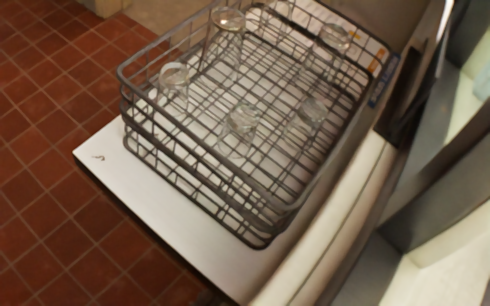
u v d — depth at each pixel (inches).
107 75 74.52
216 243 18.25
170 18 85.02
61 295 48.60
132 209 19.66
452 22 16.26
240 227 17.58
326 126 22.48
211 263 17.59
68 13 87.41
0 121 68.17
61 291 48.98
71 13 87.25
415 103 13.21
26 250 52.95
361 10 38.32
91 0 84.58
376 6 36.32
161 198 20.01
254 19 26.71
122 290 49.06
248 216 15.87
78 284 49.74
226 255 17.80
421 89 13.42
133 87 17.23
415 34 30.60
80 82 73.58
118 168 21.25
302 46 24.89
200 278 17.91
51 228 55.26
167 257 52.09
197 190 18.54
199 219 19.15
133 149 21.73
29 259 52.02
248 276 17.00
